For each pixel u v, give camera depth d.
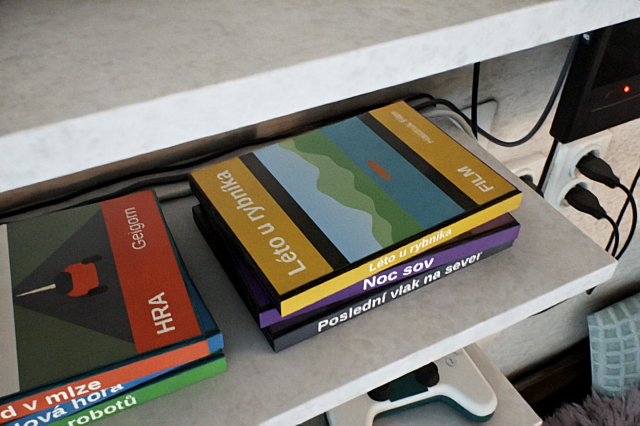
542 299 0.425
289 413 0.358
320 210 0.418
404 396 0.577
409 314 0.409
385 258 0.393
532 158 0.761
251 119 0.219
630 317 1.108
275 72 0.212
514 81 0.667
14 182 0.192
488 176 0.447
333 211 0.418
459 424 0.588
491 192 0.435
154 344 0.338
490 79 0.647
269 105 0.219
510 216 0.438
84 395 0.331
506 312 0.412
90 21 0.235
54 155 0.192
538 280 0.432
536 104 0.710
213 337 0.361
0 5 0.244
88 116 0.190
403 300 0.418
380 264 0.394
